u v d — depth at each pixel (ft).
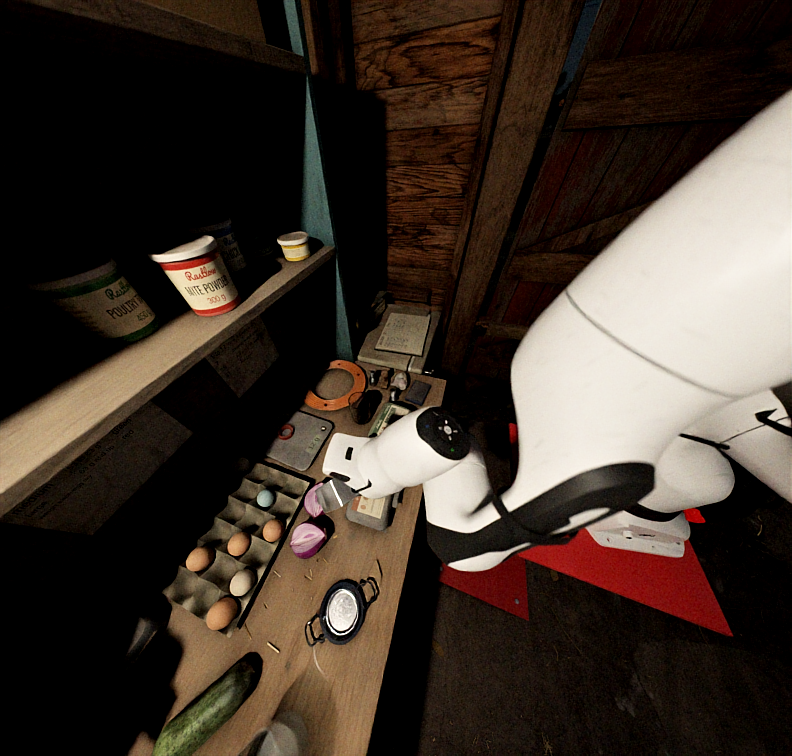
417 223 3.421
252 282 1.553
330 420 2.441
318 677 1.281
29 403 0.891
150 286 1.405
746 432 0.853
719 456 1.078
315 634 1.393
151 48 0.802
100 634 1.289
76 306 0.958
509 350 4.538
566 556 1.489
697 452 1.070
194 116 1.413
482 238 3.035
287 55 1.162
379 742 2.659
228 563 1.638
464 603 3.396
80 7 0.597
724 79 1.956
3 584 1.138
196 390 1.828
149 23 0.713
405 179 3.098
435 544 0.869
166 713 1.227
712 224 0.302
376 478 0.996
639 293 0.363
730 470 1.072
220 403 2.063
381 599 1.482
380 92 2.617
